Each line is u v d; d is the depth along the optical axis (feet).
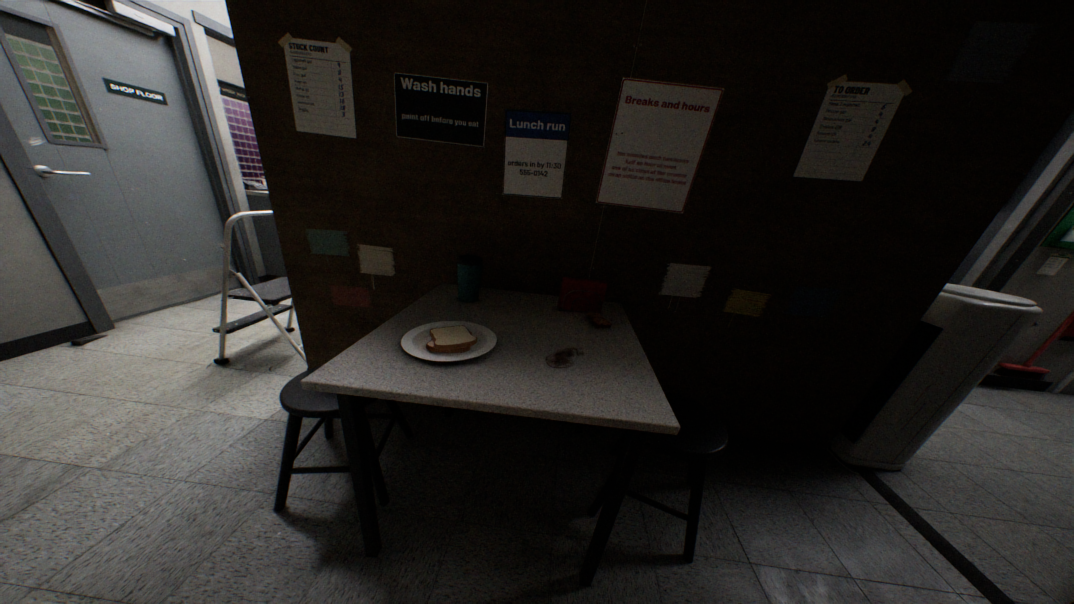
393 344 2.432
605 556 3.101
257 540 2.934
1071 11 2.641
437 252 3.994
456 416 4.758
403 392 1.901
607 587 2.855
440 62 3.156
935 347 3.797
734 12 2.819
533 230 3.777
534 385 2.103
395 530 3.136
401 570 2.822
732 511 3.707
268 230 8.562
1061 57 2.763
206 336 6.186
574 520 3.415
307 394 3.021
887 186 3.281
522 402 1.922
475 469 3.907
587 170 3.455
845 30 2.807
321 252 4.126
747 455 4.590
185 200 7.121
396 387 1.938
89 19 5.371
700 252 3.721
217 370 5.227
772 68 2.960
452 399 1.889
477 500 3.521
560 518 3.421
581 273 3.951
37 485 3.204
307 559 2.831
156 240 6.732
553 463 4.108
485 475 3.836
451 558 2.952
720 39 2.904
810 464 4.546
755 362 4.269
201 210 7.461
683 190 3.456
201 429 4.064
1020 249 6.158
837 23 2.792
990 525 3.876
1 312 4.844
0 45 4.610
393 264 4.112
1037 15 2.668
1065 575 3.379
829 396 4.395
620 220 3.646
